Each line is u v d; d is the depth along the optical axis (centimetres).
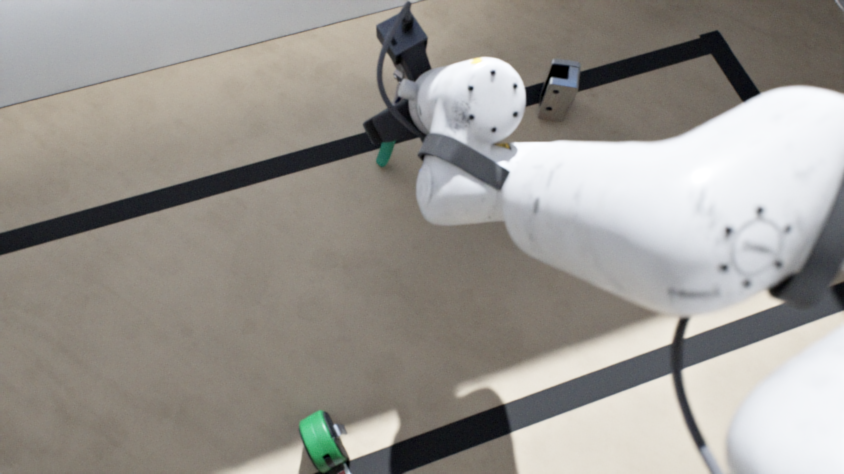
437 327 68.4
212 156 77.2
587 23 86.7
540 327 68.5
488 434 63.7
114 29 74.2
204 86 81.6
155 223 73.3
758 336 68.3
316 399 65.1
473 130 46.2
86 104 80.2
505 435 63.7
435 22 86.5
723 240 22.5
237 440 63.3
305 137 78.5
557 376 66.3
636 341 67.9
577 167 29.8
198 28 78.6
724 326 68.7
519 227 34.6
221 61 83.3
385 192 75.3
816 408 19.0
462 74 45.2
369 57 83.9
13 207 74.0
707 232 22.5
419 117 54.9
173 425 63.9
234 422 64.0
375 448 63.1
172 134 78.5
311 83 82.0
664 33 86.0
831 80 82.8
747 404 21.5
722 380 66.3
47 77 77.8
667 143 26.5
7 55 72.6
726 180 23.0
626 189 25.1
